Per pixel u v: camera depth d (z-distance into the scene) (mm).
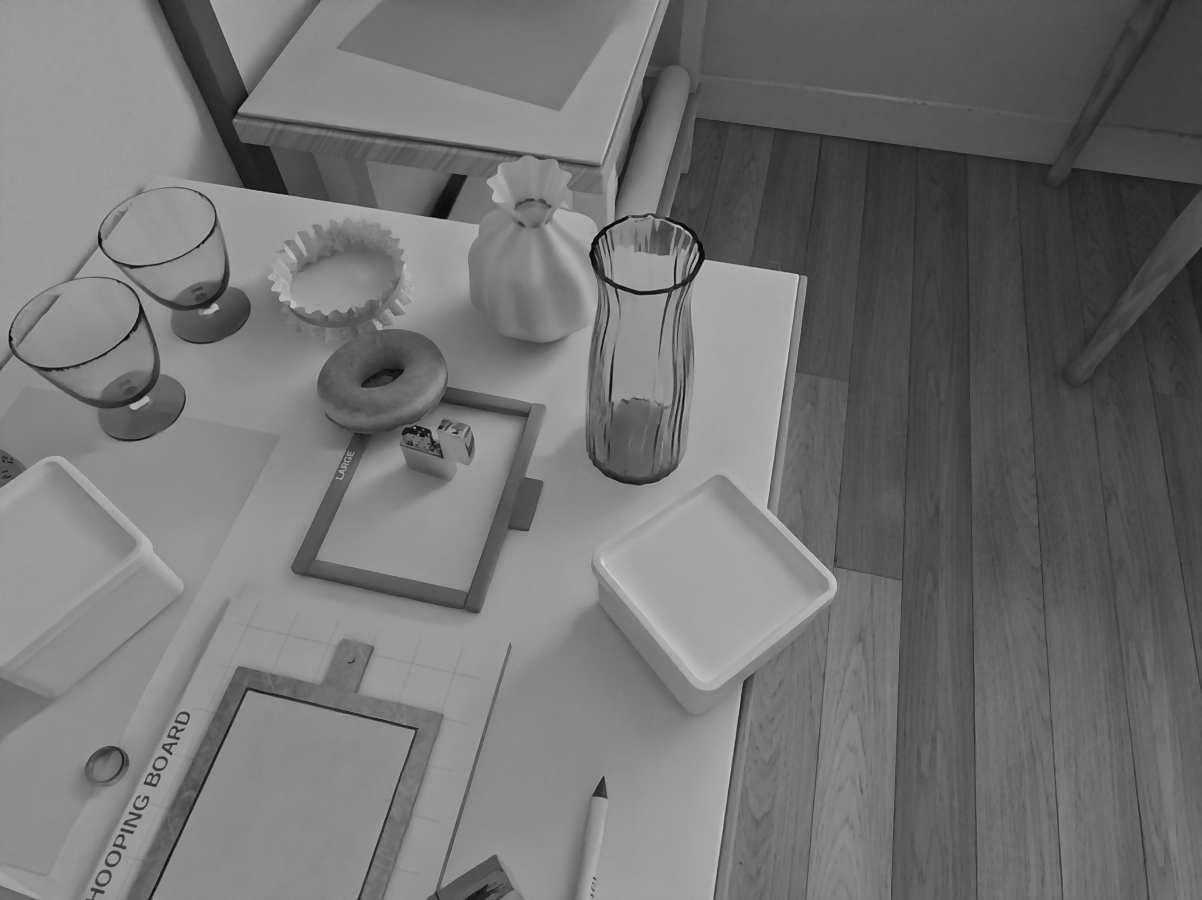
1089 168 1997
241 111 881
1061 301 1772
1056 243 1867
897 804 1232
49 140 712
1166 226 1894
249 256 762
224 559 595
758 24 1901
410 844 481
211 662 542
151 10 797
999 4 1750
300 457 642
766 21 1891
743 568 515
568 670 549
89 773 509
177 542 602
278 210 795
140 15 785
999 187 1971
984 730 1289
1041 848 1198
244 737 513
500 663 539
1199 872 1179
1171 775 1250
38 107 695
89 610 512
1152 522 1483
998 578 1427
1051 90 1876
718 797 505
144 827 488
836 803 1233
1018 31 1786
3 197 678
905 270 1826
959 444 1577
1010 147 1998
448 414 663
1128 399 1631
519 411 654
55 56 702
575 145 844
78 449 647
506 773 514
